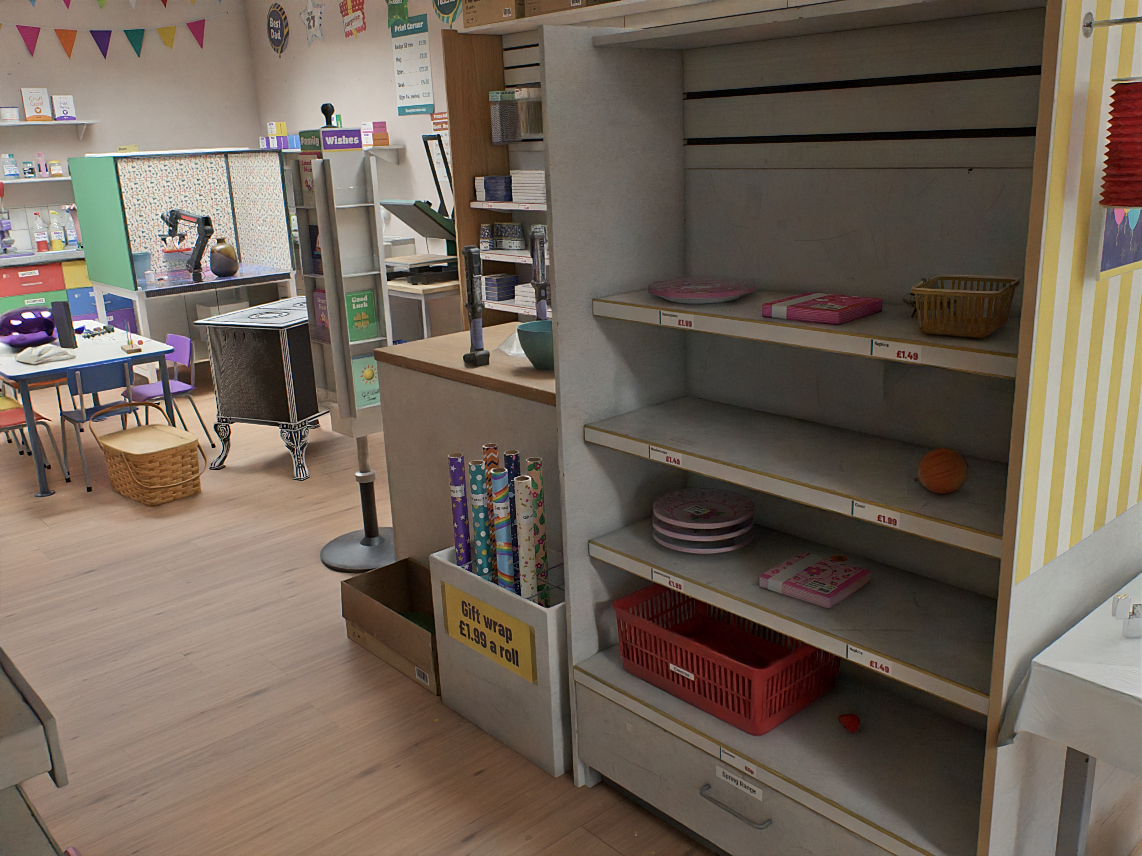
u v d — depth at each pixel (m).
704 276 2.364
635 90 2.197
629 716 2.279
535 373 2.866
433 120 6.428
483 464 2.611
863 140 1.982
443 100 6.310
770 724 2.086
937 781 1.919
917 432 2.033
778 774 1.961
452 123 5.624
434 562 2.750
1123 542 1.804
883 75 1.922
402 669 3.053
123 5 7.386
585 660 2.413
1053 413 1.497
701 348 2.420
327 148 3.454
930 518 1.660
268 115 8.071
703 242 2.344
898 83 1.903
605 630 2.450
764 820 2.023
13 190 7.129
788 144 2.114
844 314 1.816
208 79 7.885
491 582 2.574
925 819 1.816
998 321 1.668
